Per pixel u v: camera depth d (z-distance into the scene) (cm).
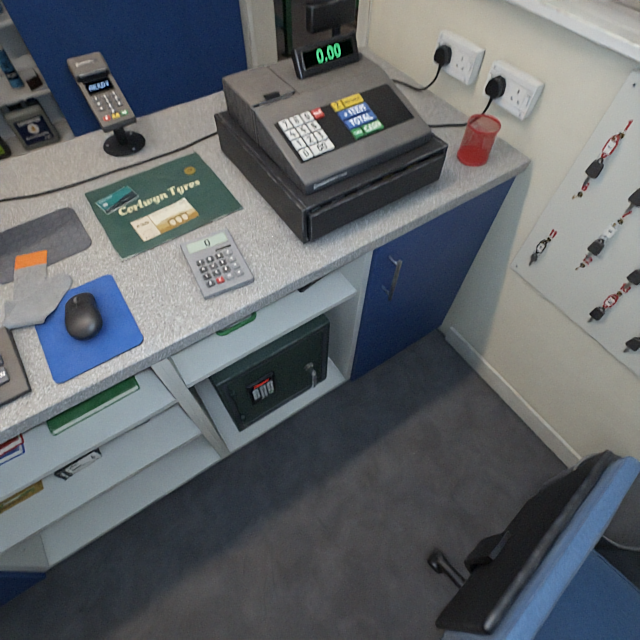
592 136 94.7
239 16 207.5
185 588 135.2
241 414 141.4
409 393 173.9
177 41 201.8
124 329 78.2
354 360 151.5
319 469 156.4
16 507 112.2
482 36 107.3
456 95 122.7
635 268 100.6
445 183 103.5
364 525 146.3
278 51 333.2
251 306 83.5
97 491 114.7
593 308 115.7
